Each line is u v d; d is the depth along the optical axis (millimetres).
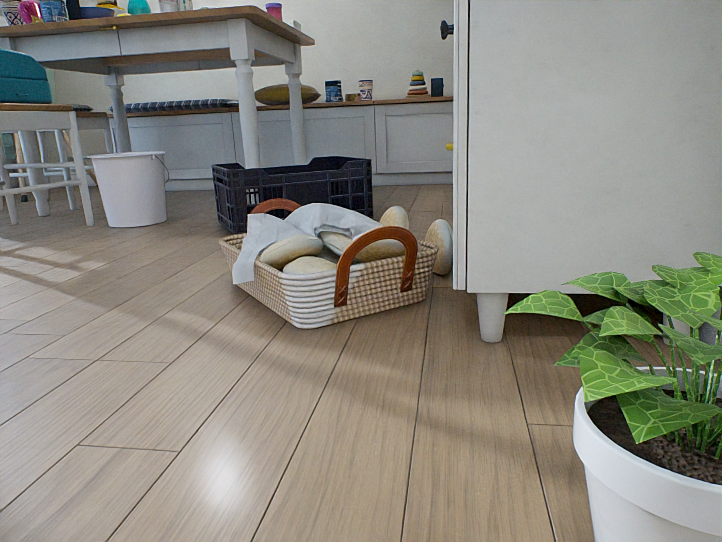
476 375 732
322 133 2903
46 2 2049
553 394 673
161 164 2038
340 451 576
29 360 847
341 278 898
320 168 2109
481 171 742
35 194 2331
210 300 1103
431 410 649
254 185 1685
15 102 1786
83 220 2211
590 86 691
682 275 406
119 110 2886
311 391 708
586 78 689
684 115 682
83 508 506
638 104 688
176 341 897
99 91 3473
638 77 679
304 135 2794
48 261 1513
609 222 733
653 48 668
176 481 539
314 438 602
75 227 2052
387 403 669
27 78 1819
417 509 485
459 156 743
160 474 551
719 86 667
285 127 2927
